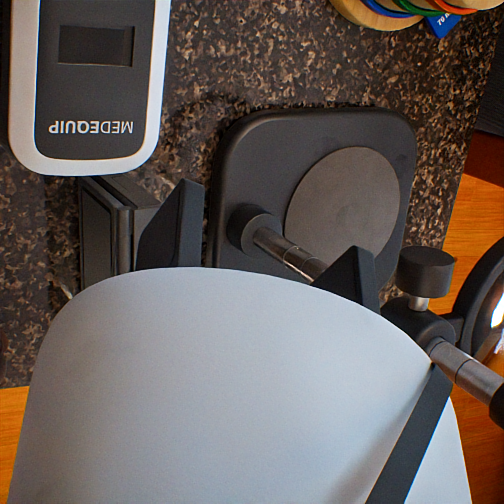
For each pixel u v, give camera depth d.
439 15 0.429
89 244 0.372
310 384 0.102
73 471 0.093
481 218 1.696
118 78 0.307
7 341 0.371
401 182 0.467
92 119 0.308
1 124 0.308
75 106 0.303
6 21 0.290
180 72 0.382
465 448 1.998
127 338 0.103
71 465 0.094
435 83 0.471
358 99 0.445
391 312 0.311
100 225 0.353
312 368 0.104
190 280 0.111
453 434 0.119
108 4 0.294
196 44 0.381
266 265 0.437
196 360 0.100
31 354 0.397
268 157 0.411
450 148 0.498
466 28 0.468
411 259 0.295
